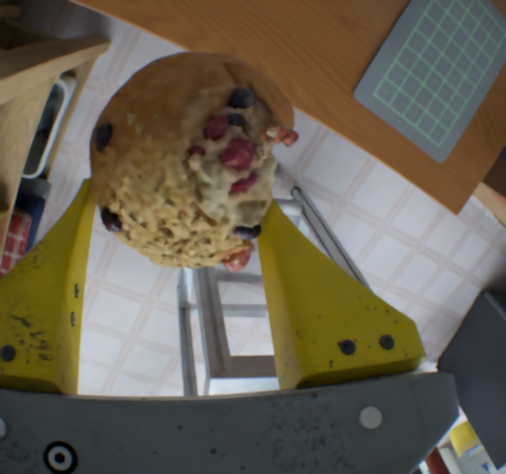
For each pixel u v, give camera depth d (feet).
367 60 1.337
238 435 0.240
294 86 1.350
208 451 0.229
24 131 1.906
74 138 3.593
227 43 1.230
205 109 0.364
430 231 5.046
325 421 0.254
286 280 0.373
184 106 0.361
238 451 0.232
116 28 3.135
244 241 0.463
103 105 3.493
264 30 1.226
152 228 0.410
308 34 1.256
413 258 5.234
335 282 0.376
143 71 0.388
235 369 1.959
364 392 0.273
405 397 0.273
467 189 1.730
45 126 2.956
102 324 4.839
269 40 1.248
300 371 0.316
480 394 5.443
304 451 0.237
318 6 1.205
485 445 4.995
